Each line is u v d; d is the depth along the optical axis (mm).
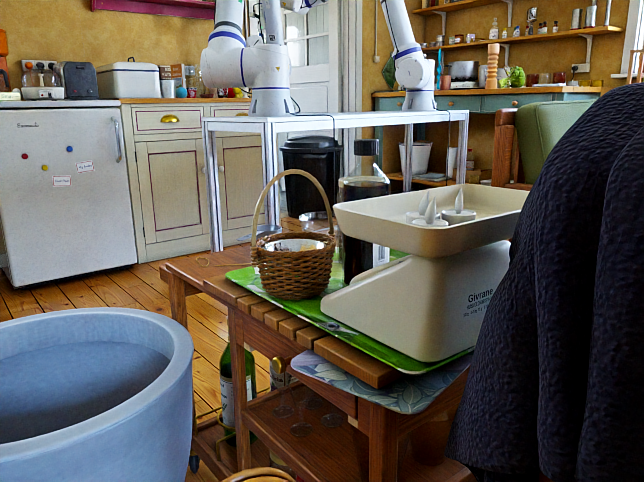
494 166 1624
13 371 1064
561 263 371
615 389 338
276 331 719
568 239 371
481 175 3702
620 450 336
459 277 539
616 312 339
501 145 1591
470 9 3961
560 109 1613
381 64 4109
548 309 376
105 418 717
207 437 1117
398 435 599
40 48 2632
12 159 2150
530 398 411
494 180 1632
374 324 593
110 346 1126
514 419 414
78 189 2334
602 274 352
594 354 354
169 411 812
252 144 3022
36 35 2610
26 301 2226
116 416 721
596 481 344
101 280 2483
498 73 3658
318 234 804
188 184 2827
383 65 4125
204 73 2076
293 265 724
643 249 332
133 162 2611
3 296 2289
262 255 722
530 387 412
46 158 2229
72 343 1115
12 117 2121
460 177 3102
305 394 943
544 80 3599
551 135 1562
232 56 2059
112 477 732
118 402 1144
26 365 1079
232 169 2979
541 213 391
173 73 2879
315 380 674
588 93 3113
